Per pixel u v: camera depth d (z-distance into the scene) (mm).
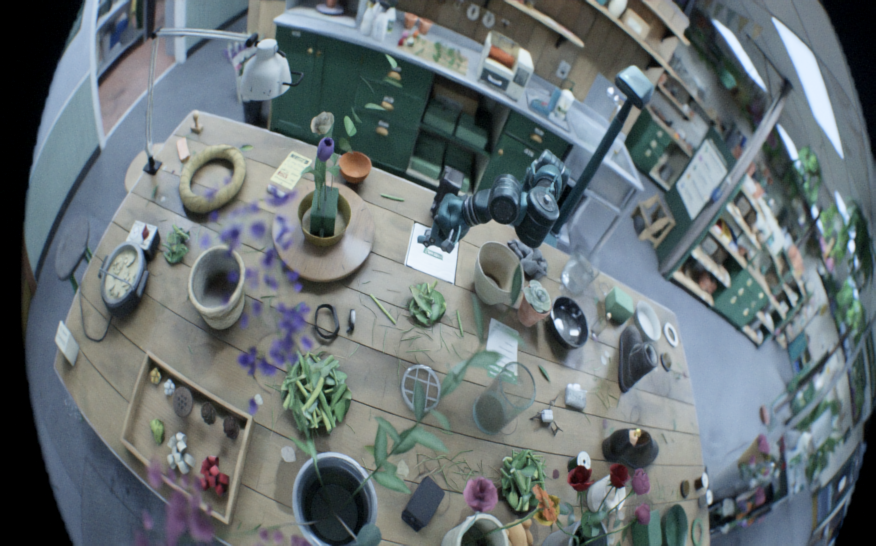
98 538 501
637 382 1157
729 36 2675
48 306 738
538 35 2197
